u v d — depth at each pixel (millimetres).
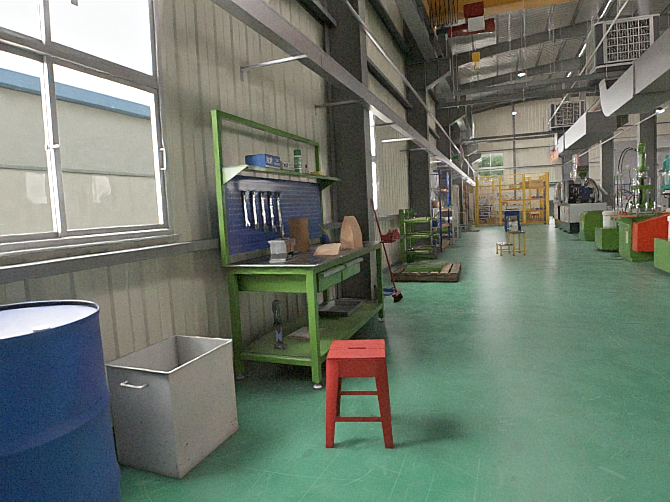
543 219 21533
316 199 4395
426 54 9223
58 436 1131
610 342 3334
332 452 2039
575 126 11369
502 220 21656
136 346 2447
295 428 2288
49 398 1121
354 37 5121
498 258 8737
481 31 8713
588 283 5698
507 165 29096
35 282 1899
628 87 6690
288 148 4274
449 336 3754
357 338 3845
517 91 27736
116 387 1949
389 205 8271
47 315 1364
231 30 3363
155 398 1867
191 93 2924
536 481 1725
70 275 2059
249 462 1986
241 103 3508
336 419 2073
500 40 18421
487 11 8670
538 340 3501
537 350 3268
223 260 2915
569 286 5577
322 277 2855
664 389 2454
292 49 3048
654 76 5548
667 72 5202
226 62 3313
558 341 3443
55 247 1931
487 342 3532
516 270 7109
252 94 3669
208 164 3097
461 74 22544
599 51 7834
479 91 8679
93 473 1240
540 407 2358
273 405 2579
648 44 7563
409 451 2011
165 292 2675
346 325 3565
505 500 1625
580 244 10540
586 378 2695
